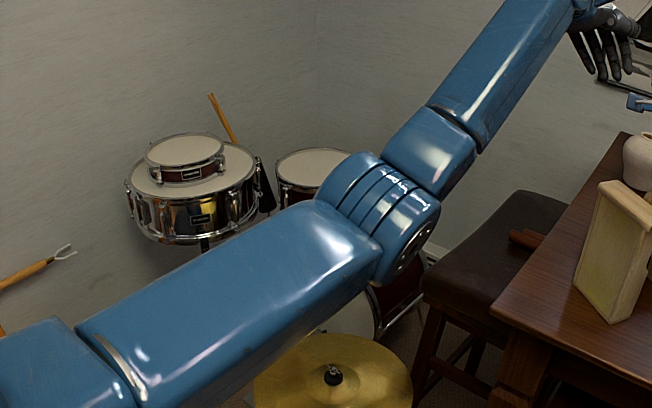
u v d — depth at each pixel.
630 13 1.099
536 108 1.431
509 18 0.576
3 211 1.223
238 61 1.688
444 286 0.913
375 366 1.055
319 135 2.129
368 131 1.938
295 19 1.811
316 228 0.449
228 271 0.384
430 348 1.043
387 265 0.495
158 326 0.329
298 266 0.409
